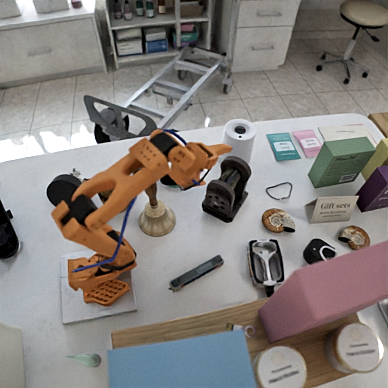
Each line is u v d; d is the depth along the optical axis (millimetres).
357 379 462
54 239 612
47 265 578
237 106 2015
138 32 2136
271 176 712
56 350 487
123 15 2103
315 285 279
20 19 1800
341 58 2225
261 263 571
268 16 1808
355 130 810
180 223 638
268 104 2036
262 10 1804
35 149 1784
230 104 2026
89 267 479
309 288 278
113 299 516
